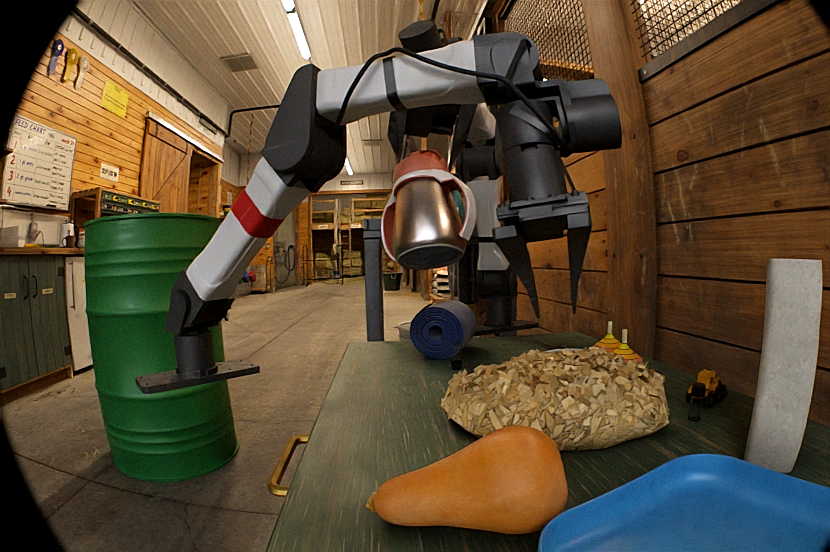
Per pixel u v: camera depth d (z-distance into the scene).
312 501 0.253
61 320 1.863
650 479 0.229
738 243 0.689
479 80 0.372
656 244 0.999
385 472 0.304
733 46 0.589
